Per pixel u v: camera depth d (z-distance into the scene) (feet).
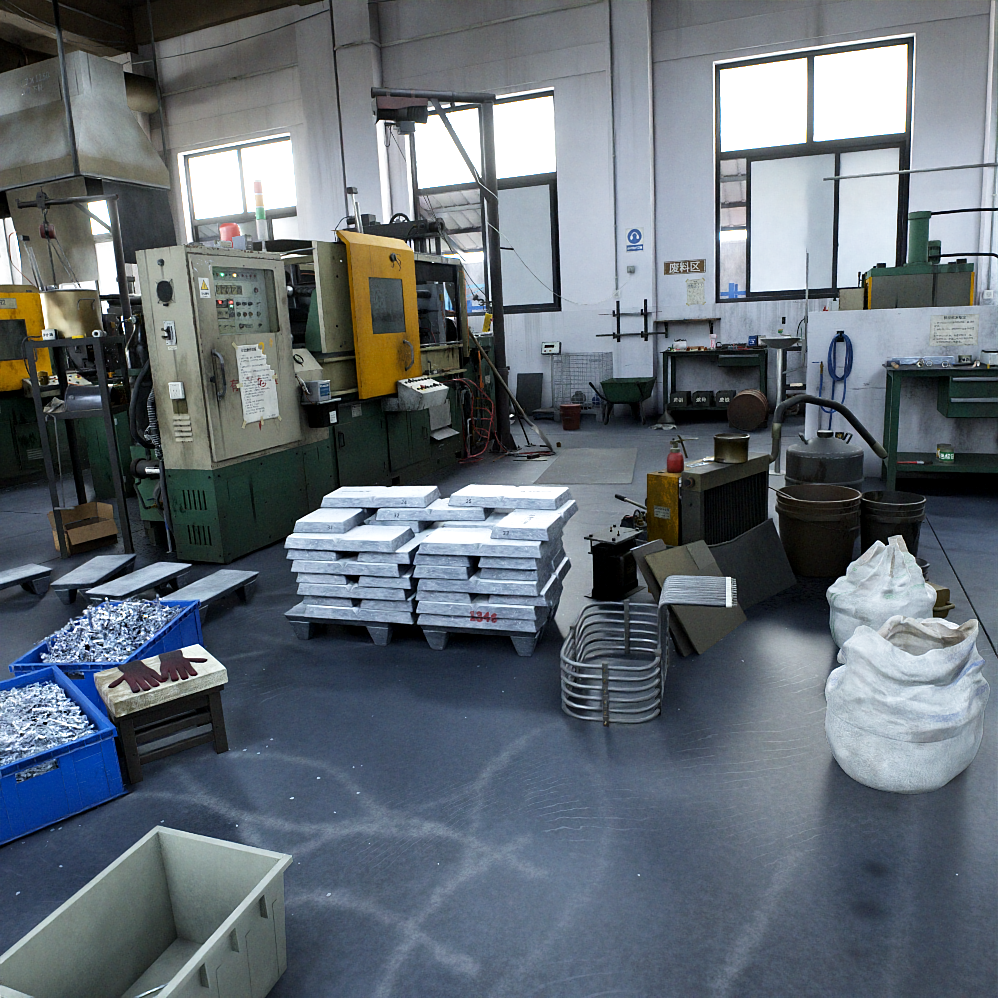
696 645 9.294
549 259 32.832
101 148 27.125
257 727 8.063
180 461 13.656
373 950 5.044
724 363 28.654
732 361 28.532
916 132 26.484
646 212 29.722
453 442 22.900
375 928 5.237
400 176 34.027
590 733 7.632
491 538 9.339
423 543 9.372
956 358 17.087
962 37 25.344
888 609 8.569
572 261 32.028
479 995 4.654
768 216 29.295
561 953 4.946
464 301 23.034
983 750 6.905
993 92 24.721
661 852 5.856
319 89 33.672
